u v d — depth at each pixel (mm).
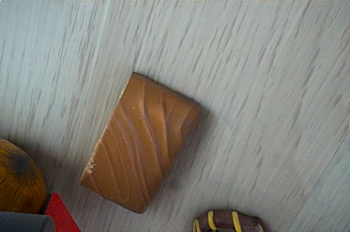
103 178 245
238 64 218
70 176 266
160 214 268
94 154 238
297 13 203
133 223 274
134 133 227
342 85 214
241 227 252
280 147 235
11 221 167
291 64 214
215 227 256
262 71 217
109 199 252
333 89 216
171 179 255
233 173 246
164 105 221
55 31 226
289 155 236
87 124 248
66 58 231
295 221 254
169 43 219
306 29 205
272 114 227
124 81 232
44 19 224
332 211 247
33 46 231
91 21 220
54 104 245
